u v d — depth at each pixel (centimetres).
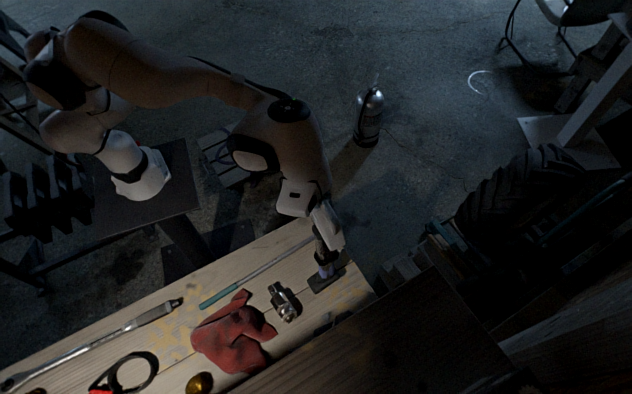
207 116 269.5
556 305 155.9
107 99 91.4
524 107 266.5
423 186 229.5
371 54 306.3
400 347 49.8
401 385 47.2
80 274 202.0
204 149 231.7
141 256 207.2
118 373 93.9
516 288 191.4
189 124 265.3
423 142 250.0
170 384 92.2
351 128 259.1
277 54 309.4
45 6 362.0
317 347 50.0
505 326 151.6
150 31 333.3
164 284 197.5
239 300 101.0
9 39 290.9
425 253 175.3
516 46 303.8
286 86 286.2
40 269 189.3
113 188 125.1
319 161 63.2
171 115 271.0
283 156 60.5
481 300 174.7
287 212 64.1
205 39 324.2
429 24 328.7
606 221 212.3
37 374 92.5
